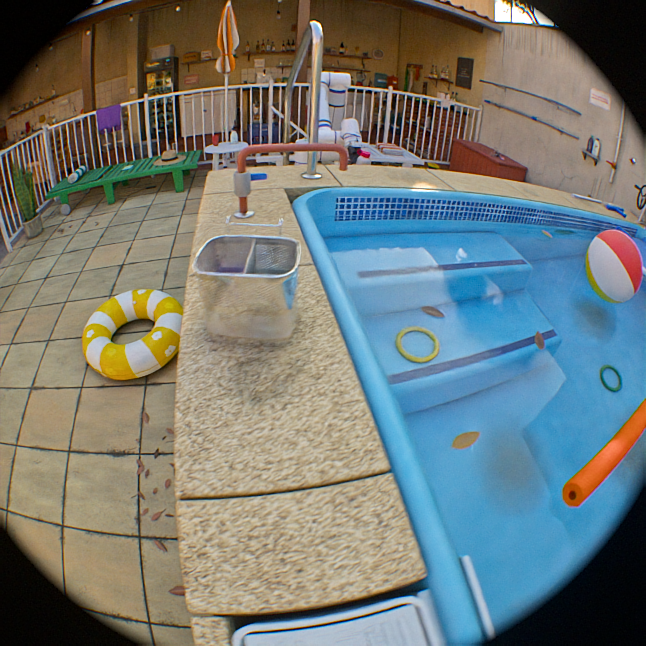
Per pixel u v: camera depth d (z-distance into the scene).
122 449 1.182
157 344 1.453
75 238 2.565
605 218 1.505
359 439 0.459
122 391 1.410
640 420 0.463
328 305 0.681
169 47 4.391
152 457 1.179
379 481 0.408
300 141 2.371
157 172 3.072
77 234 2.625
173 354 1.532
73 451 1.121
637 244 1.547
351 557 0.325
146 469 1.133
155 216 2.833
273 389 0.522
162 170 3.074
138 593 0.718
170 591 0.756
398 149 3.599
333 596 0.283
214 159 3.315
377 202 1.225
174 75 4.745
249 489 0.393
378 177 1.327
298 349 0.588
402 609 0.263
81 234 2.620
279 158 3.285
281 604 0.272
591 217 1.469
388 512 0.372
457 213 1.315
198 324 0.624
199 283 0.519
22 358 1.466
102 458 1.130
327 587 0.293
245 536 0.342
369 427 0.474
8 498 0.825
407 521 0.361
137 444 1.213
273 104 5.687
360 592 0.286
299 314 0.657
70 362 1.501
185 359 0.557
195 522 0.348
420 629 0.236
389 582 0.295
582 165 2.448
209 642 0.216
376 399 0.515
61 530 0.821
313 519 0.366
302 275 0.756
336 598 0.281
